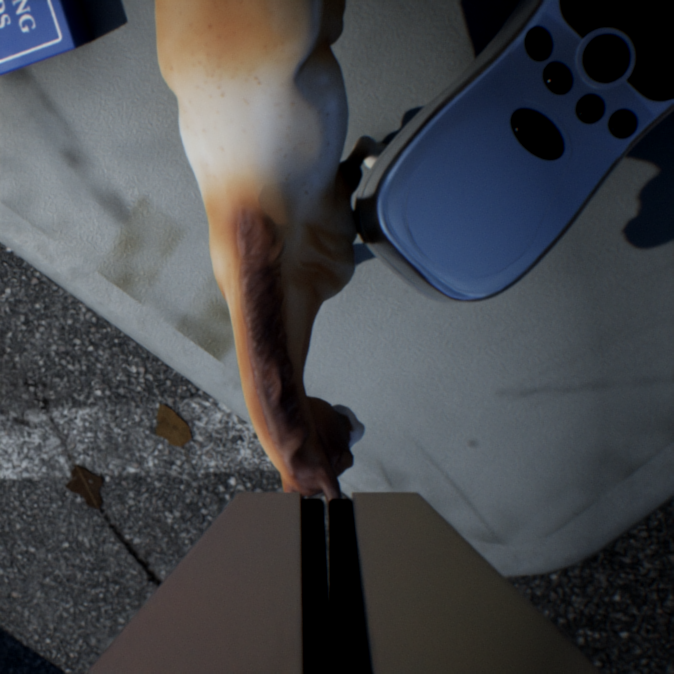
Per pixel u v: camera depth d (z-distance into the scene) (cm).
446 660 6.5
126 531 148.5
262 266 29.8
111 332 134.1
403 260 31.3
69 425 143.9
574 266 38.6
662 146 35.7
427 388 43.2
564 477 42.5
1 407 147.5
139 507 145.5
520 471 43.2
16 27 41.4
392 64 38.0
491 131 30.7
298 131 29.3
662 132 35.5
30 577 160.7
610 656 125.8
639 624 122.4
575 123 30.8
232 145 29.6
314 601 7.7
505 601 7.1
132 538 148.6
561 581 124.0
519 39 30.4
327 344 44.1
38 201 46.8
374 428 45.0
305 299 30.9
